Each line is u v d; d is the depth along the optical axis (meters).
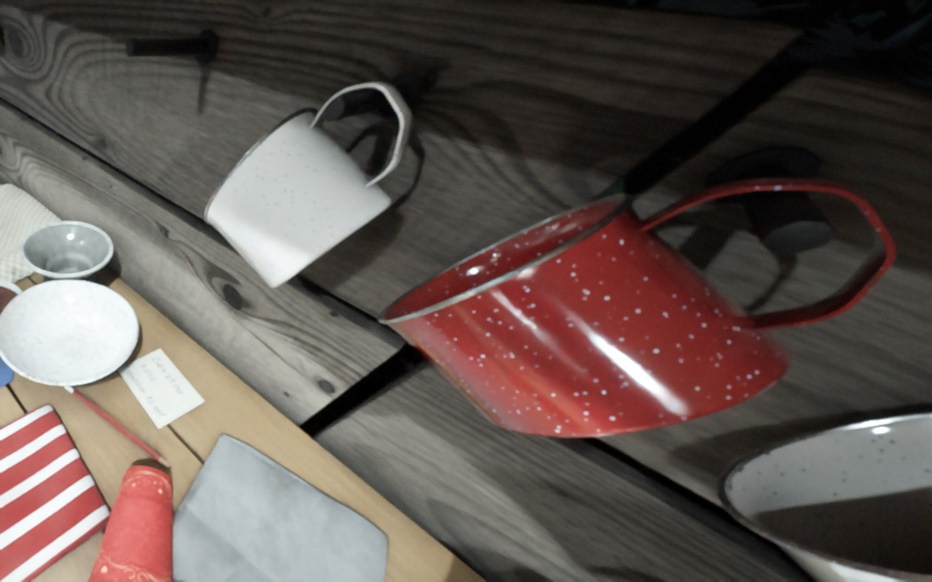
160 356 0.444
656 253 0.126
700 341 0.121
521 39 0.165
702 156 0.146
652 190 0.158
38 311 0.440
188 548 0.297
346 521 0.315
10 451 0.346
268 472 0.345
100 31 0.353
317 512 0.324
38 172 0.622
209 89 0.290
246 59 0.257
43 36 0.428
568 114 0.164
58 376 0.394
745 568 0.193
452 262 0.221
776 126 0.132
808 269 0.141
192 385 0.417
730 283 0.155
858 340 0.139
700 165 0.147
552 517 0.251
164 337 0.467
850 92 0.120
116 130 0.403
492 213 0.197
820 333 0.145
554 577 0.271
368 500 0.339
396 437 0.313
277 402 0.414
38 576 0.286
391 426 0.311
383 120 0.214
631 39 0.145
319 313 0.310
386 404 0.304
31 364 0.393
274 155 0.192
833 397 0.149
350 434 0.352
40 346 0.429
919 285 0.125
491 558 0.303
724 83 0.136
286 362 0.370
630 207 0.131
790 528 0.142
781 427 0.163
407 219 0.227
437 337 0.164
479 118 0.185
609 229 0.127
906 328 0.131
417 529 0.325
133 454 0.357
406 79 0.194
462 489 0.290
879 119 0.118
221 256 0.368
